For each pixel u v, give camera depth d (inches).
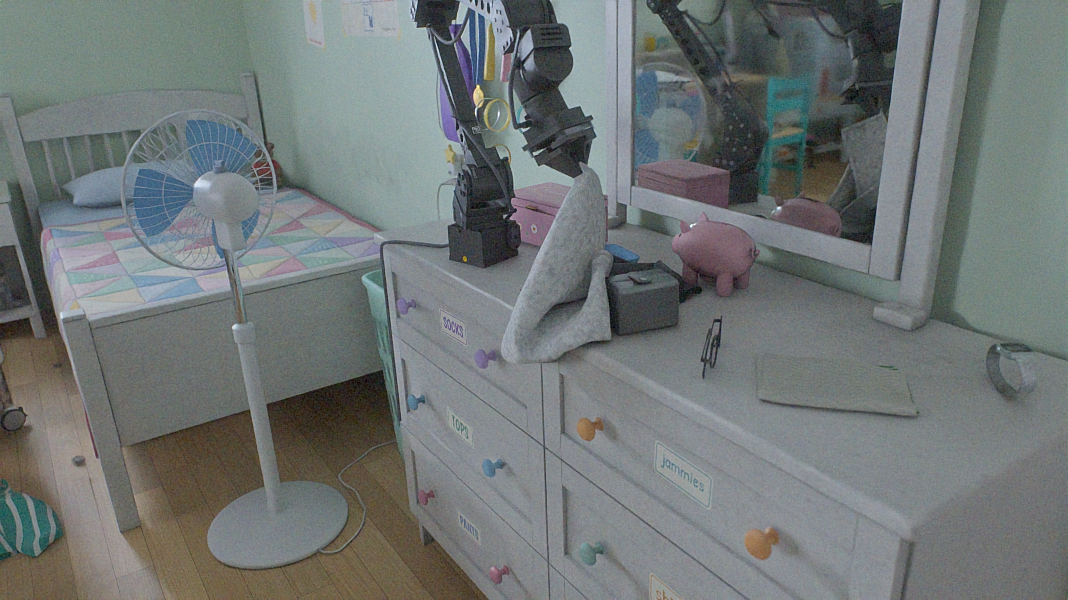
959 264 43.54
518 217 60.03
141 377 76.94
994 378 37.18
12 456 94.28
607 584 47.86
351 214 122.48
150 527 80.45
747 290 49.75
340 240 103.86
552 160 43.32
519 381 51.17
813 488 31.82
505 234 56.65
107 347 74.41
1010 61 38.97
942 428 33.69
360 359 90.01
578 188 43.61
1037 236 39.82
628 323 43.56
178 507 83.50
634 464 42.49
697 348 42.02
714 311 46.73
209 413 81.82
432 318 60.52
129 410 77.19
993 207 41.30
